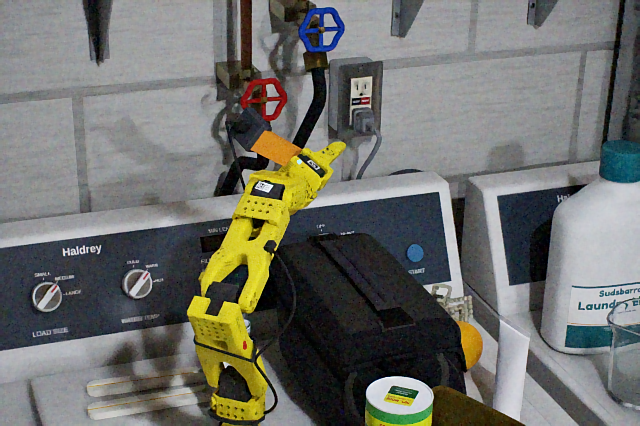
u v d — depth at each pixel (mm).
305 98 1799
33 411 1502
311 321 1387
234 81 1677
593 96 1979
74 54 1653
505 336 1419
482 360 1591
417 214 1749
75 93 1676
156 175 1764
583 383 1587
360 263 1432
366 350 1321
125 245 1613
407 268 1739
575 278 1603
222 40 1720
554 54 1922
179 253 1636
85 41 1651
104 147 1720
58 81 1660
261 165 1643
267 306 1670
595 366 1627
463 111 1904
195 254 1642
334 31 1774
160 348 1625
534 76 1925
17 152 1679
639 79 1880
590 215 1575
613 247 1586
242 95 1762
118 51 1673
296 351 1487
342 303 1369
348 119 1779
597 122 2002
